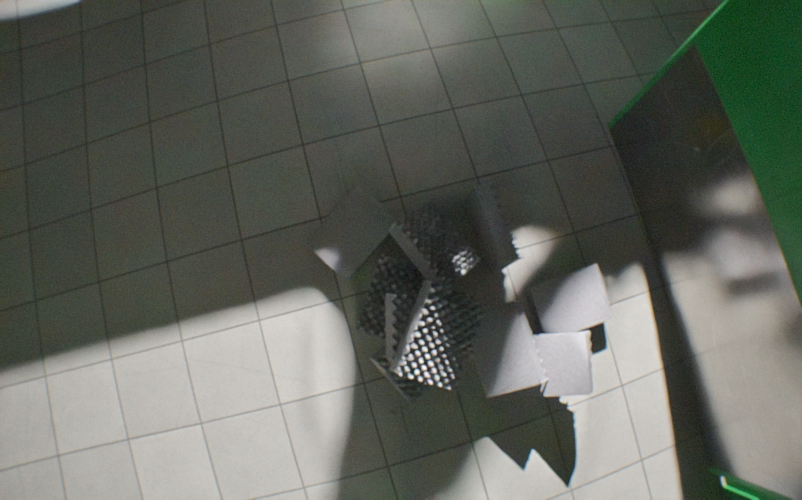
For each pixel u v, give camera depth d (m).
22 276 1.005
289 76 1.141
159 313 1.005
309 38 1.167
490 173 1.106
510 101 1.151
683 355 1.013
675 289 1.004
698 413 0.982
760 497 0.868
